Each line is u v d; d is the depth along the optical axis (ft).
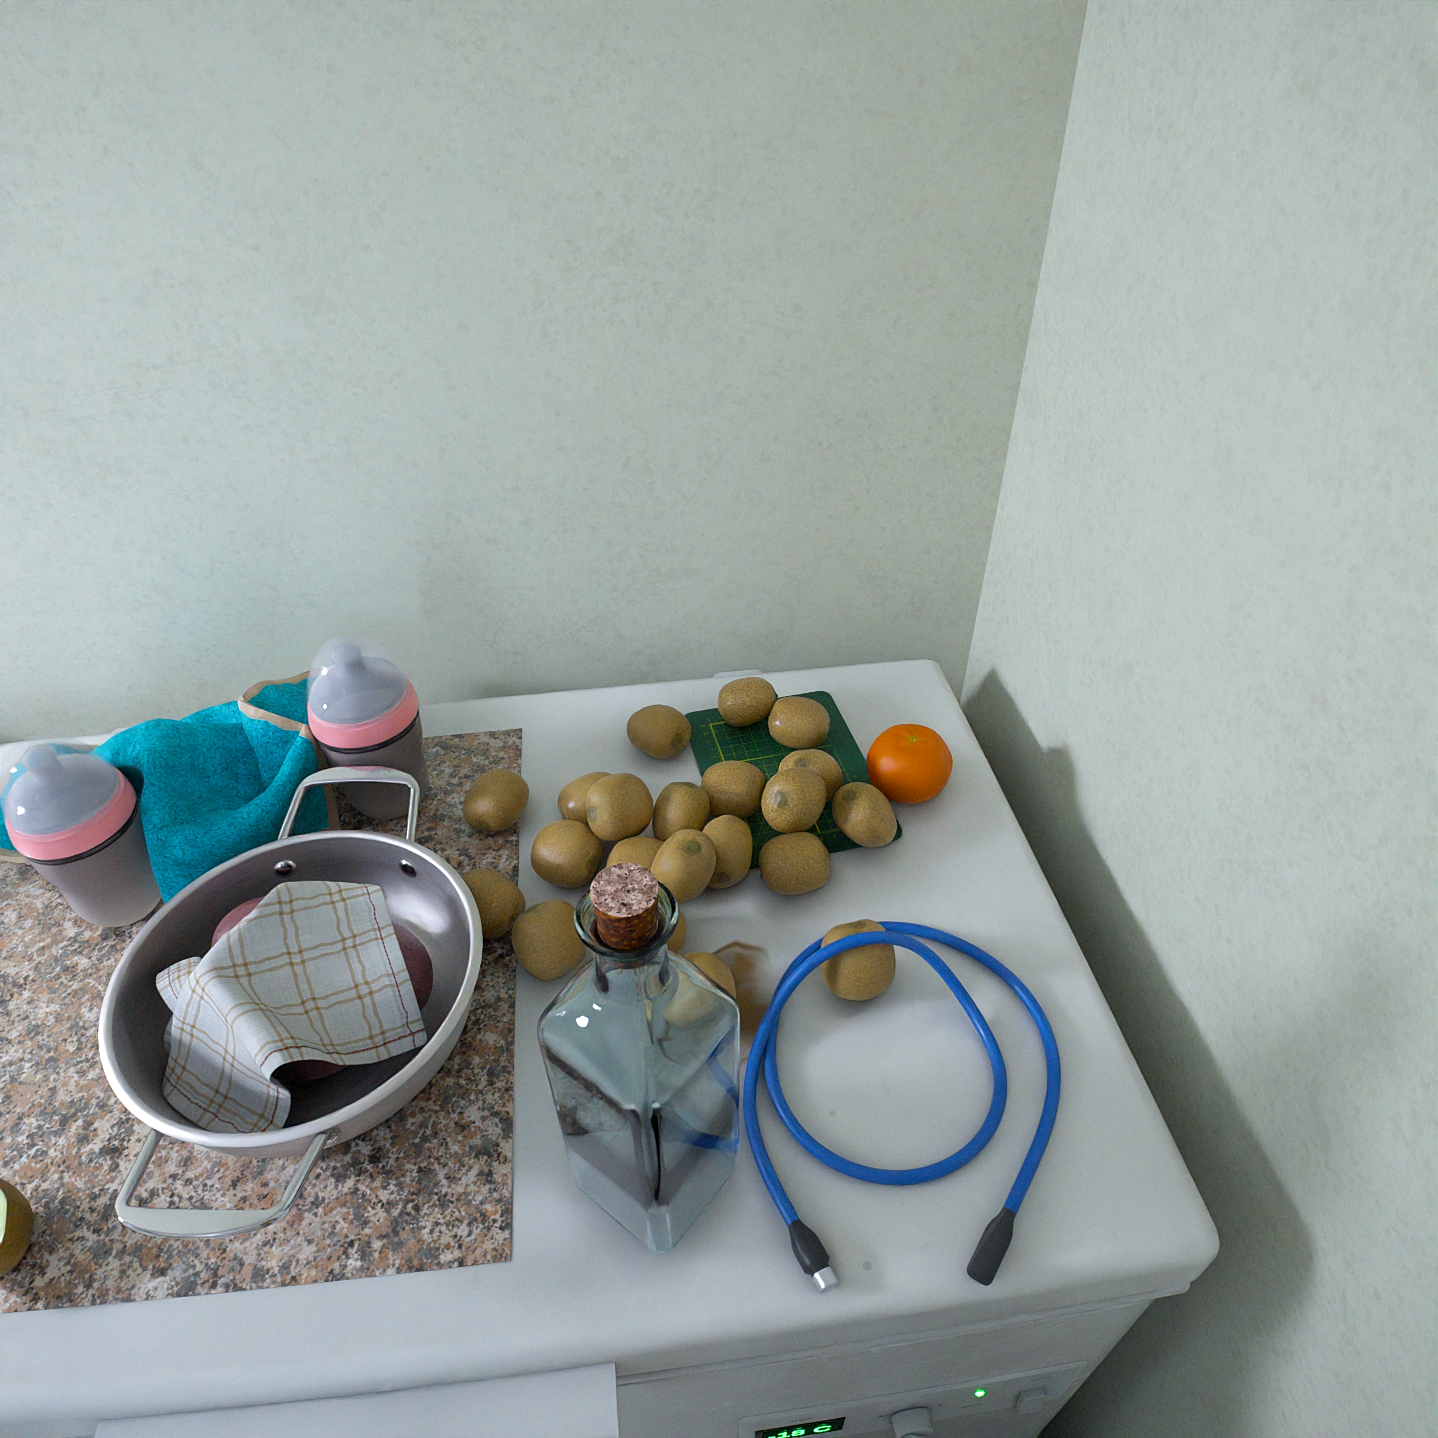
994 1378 1.994
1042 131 2.233
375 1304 1.593
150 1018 1.897
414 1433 1.501
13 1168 1.765
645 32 2.014
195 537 2.626
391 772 2.208
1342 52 1.385
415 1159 1.783
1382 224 1.358
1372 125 1.350
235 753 2.293
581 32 2.000
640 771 2.573
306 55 1.961
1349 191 1.411
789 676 2.870
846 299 2.437
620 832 2.222
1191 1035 2.086
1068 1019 1.986
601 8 1.977
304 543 2.681
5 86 1.914
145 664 2.865
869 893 2.249
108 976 2.096
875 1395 1.971
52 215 2.081
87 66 1.915
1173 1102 2.182
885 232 2.342
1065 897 2.671
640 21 2.000
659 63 2.055
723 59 2.065
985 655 3.100
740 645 3.101
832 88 2.126
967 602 3.103
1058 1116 1.827
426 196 2.166
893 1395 1.976
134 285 2.199
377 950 1.889
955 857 2.327
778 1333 1.589
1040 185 2.312
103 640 2.793
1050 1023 1.980
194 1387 1.502
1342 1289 1.645
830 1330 1.608
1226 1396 2.034
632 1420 1.869
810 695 2.789
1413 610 1.384
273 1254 1.652
